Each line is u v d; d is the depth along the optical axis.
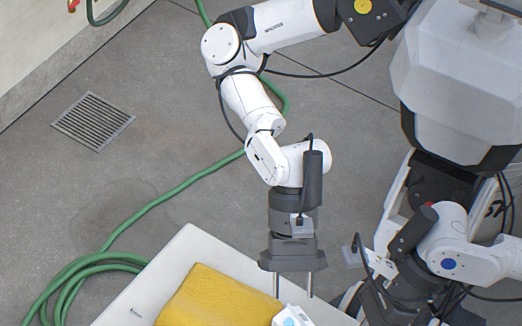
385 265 1.769
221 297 2.202
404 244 1.758
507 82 1.789
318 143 1.980
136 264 3.180
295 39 2.025
